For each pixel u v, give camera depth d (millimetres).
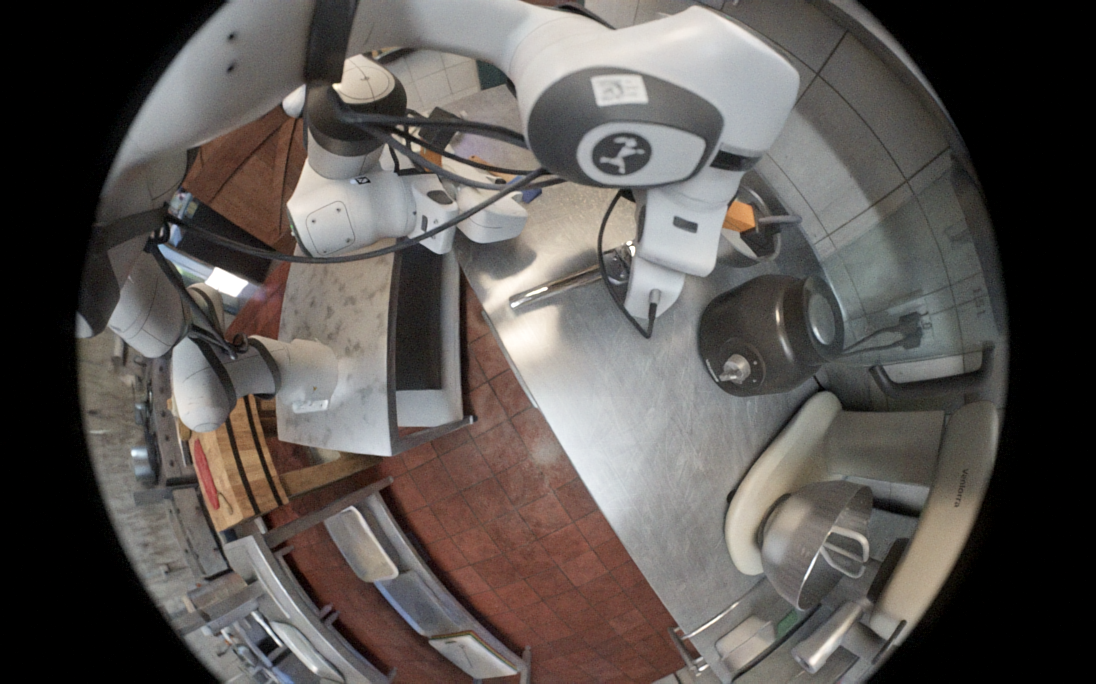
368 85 113
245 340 256
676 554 301
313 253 196
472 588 1022
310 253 194
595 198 402
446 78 988
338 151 149
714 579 285
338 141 134
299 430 473
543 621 975
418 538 1076
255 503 352
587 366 354
